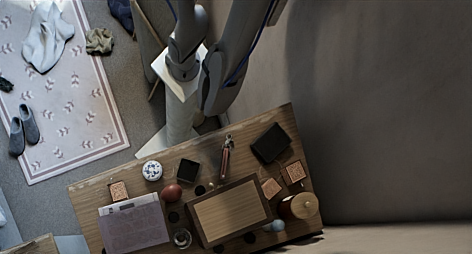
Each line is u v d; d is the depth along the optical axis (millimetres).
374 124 600
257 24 400
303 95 792
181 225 775
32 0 1542
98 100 1596
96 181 768
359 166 673
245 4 379
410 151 546
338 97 671
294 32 758
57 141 1641
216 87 471
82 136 1630
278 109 719
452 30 436
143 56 1277
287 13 766
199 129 1598
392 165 589
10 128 1583
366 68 583
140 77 1572
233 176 748
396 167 582
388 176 606
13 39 1574
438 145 498
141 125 1610
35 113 1624
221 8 1145
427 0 456
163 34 1138
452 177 494
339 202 786
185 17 561
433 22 456
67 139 1636
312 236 778
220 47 441
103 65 1568
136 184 764
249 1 375
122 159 1643
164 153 748
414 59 496
